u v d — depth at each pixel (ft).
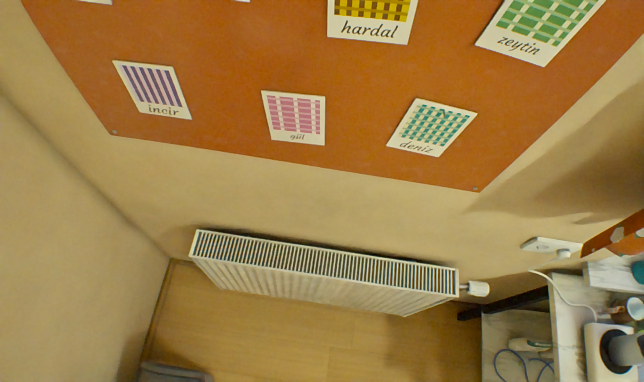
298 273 3.738
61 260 3.045
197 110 2.003
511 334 5.071
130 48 1.609
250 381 5.317
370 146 2.106
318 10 1.326
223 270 4.117
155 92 1.880
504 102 1.626
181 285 5.838
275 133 2.095
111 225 3.846
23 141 2.385
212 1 1.337
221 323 5.644
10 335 2.459
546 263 3.396
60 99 2.105
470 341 5.869
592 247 2.037
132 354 4.803
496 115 1.715
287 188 2.857
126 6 1.386
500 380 4.775
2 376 2.360
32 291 2.695
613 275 3.406
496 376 4.796
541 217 2.726
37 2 1.373
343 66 1.571
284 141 2.178
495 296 5.314
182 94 1.876
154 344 5.402
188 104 1.962
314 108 1.843
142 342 5.109
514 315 5.199
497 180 2.329
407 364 5.630
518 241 3.231
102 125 2.337
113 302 4.113
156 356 5.329
